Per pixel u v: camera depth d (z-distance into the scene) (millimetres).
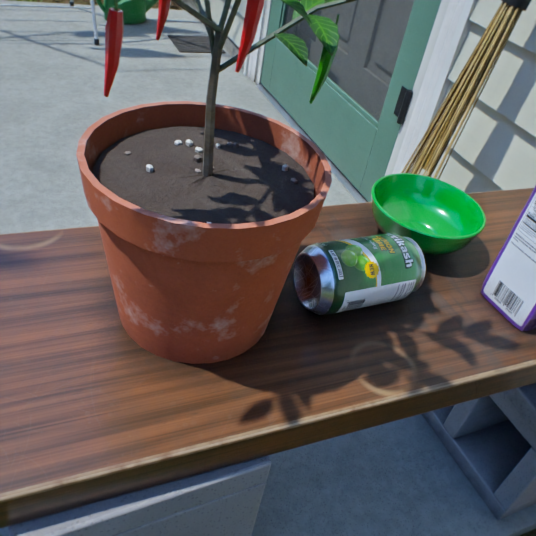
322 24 320
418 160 1030
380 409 446
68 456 362
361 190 1512
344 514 804
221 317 400
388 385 455
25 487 342
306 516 793
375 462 880
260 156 439
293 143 448
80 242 533
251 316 419
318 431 431
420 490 854
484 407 865
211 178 399
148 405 403
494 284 551
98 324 455
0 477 344
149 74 1962
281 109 1901
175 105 452
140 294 392
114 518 377
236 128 470
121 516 380
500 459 887
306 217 362
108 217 347
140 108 435
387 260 486
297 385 439
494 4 999
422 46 1210
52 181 1346
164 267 360
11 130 1504
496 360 498
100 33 2207
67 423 381
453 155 1156
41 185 1325
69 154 1456
